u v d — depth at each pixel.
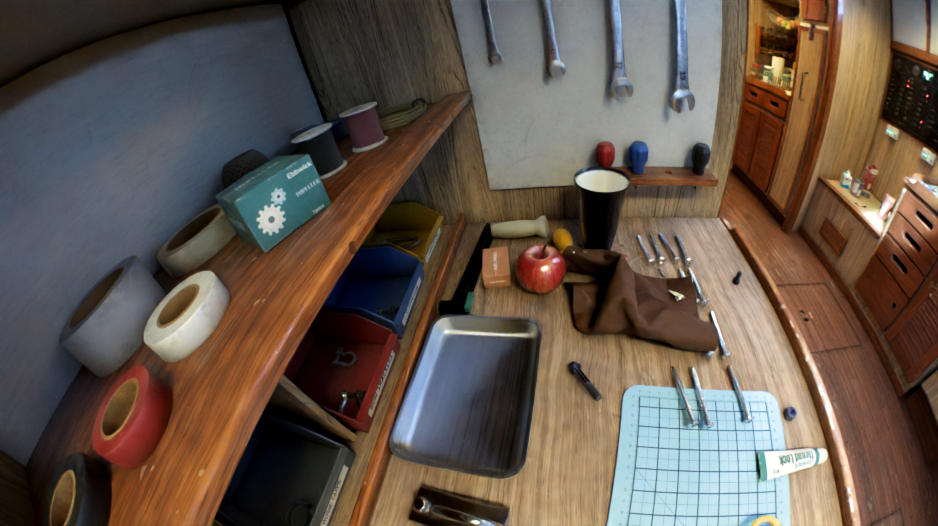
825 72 0.819
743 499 0.201
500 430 0.346
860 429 0.590
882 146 0.789
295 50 0.463
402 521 0.281
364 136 0.357
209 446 0.092
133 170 0.233
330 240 0.189
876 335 0.764
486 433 0.346
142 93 0.221
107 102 0.181
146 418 0.101
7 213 0.093
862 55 0.607
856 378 0.741
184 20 0.242
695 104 0.404
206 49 0.292
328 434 0.372
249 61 0.371
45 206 0.134
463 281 0.505
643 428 0.301
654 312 0.357
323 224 0.209
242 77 0.366
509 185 0.601
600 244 0.488
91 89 0.157
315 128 0.316
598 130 0.487
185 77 0.274
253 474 0.334
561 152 0.532
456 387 0.402
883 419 0.538
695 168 0.453
